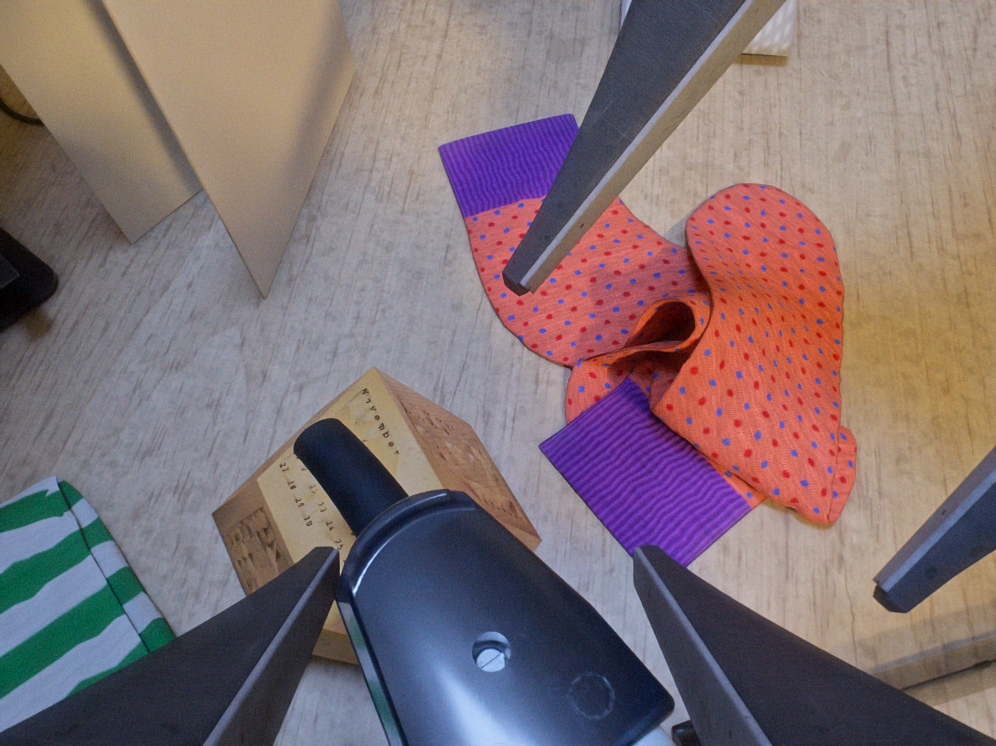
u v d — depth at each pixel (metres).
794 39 0.372
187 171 0.328
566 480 0.272
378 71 0.371
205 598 0.257
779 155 0.338
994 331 0.294
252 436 0.284
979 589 0.250
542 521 0.266
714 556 0.258
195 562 0.263
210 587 0.259
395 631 0.129
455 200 0.332
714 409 0.255
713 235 0.316
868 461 0.272
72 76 0.266
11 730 0.083
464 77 0.367
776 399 0.262
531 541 0.224
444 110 0.357
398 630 0.129
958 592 0.250
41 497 0.263
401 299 0.310
